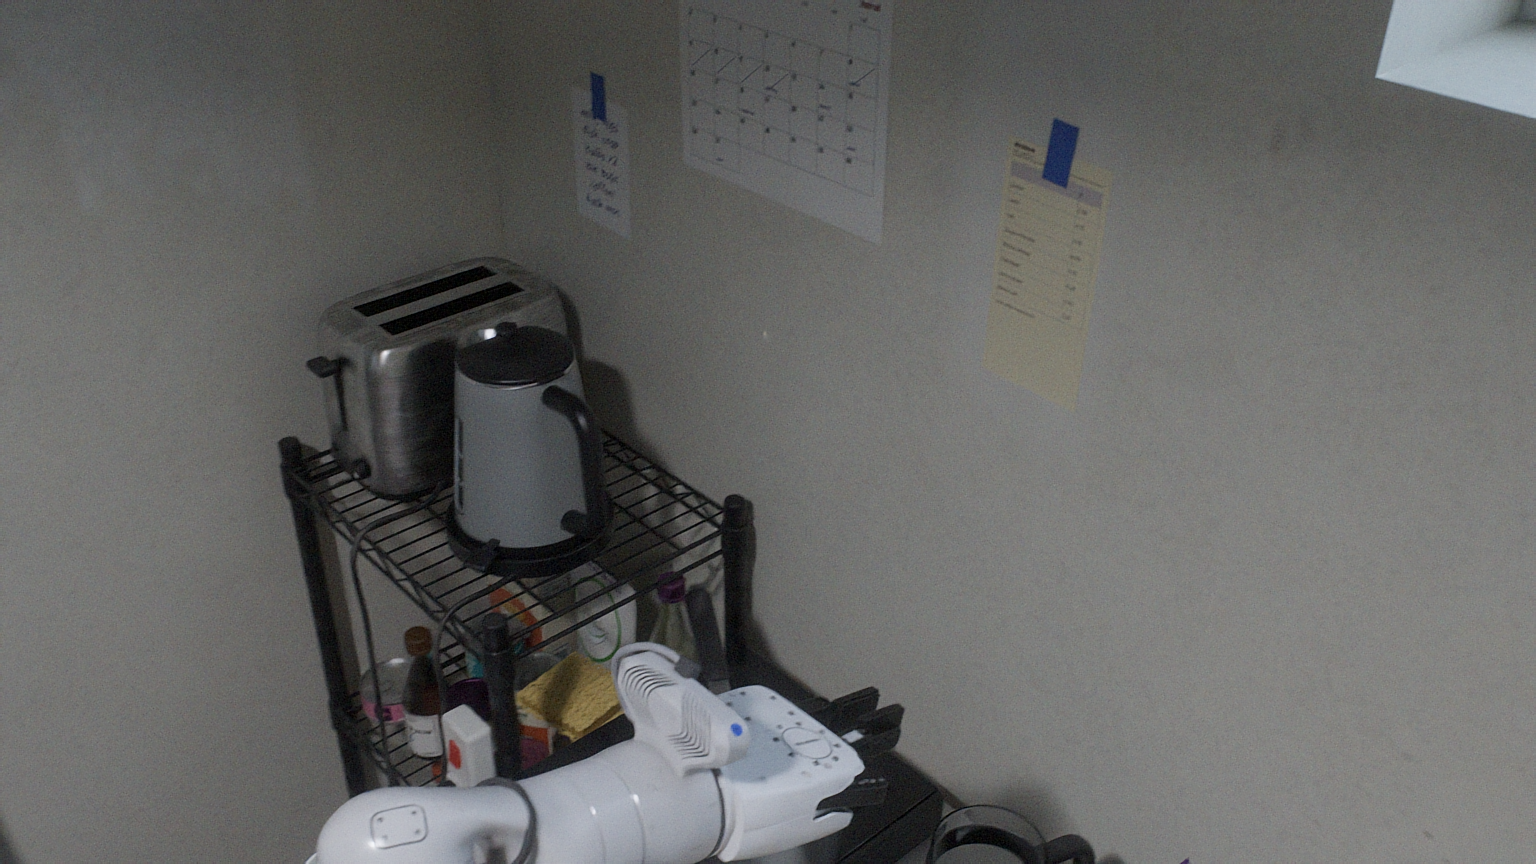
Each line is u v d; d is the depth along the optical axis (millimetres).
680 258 1508
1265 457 1042
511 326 1413
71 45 1344
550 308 1595
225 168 1495
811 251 1344
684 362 1572
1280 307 989
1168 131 1007
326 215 1598
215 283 1539
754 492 1558
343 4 1512
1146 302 1073
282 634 1789
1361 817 1092
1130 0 992
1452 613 972
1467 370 904
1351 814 1098
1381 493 981
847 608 1504
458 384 1406
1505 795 991
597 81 1505
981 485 1281
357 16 1528
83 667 1616
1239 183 979
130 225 1451
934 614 1397
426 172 1664
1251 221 982
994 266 1175
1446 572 965
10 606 1527
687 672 763
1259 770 1153
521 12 1570
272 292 1590
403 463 1539
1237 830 1194
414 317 1550
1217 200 996
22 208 1373
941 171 1183
